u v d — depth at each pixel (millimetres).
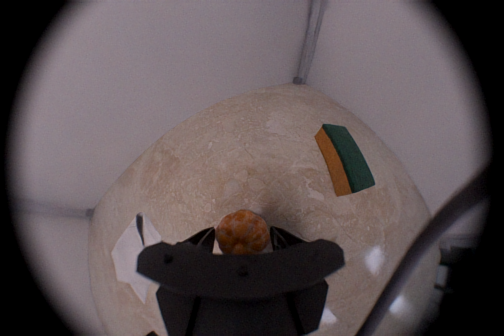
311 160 166
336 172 129
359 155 111
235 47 159
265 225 91
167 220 130
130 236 93
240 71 236
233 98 300
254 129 212
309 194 138
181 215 136
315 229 111
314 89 341
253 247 70
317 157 167
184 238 116
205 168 176
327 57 188
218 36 116
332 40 123
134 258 76
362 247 72
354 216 104
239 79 261
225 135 211
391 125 123
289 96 289
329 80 254
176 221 130
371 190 116
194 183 163
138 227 115
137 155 220
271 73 288
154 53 77
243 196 148
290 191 144
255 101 275
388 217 76
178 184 164
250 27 117
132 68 68
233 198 147
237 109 259
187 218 133
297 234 112
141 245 94
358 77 148
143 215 129
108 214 121
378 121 164
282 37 162
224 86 258
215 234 85
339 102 280
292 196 140
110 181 168
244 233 77
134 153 207
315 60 236
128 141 168
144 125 183
